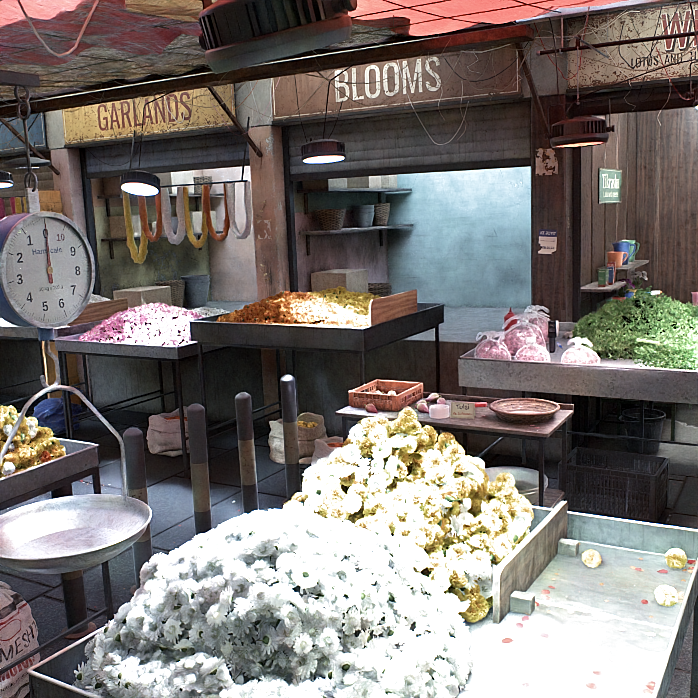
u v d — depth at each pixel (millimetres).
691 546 2032
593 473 4480
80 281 1382
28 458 2848
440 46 4519
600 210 6057
